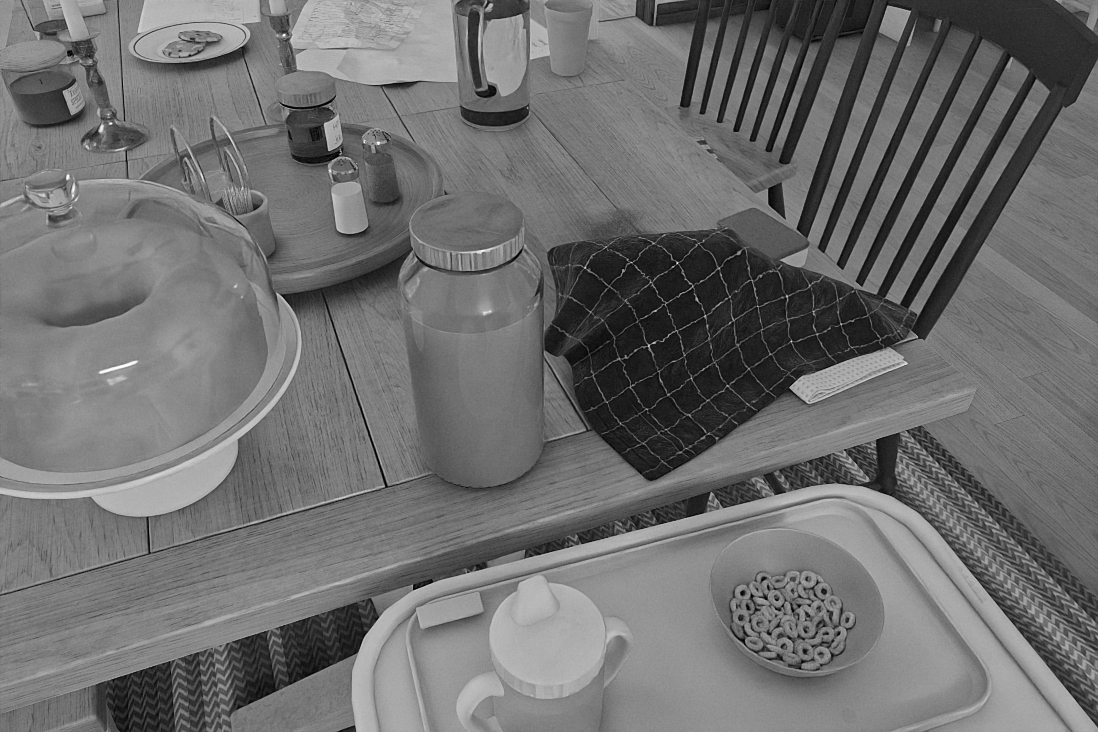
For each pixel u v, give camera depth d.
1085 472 1.791
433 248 0.613
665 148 1.235
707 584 0.674
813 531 0.713
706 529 0.699
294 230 1.003
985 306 2.220
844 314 0.877
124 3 1.694
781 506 0.724
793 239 0.996
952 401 0.852
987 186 2.684
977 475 1.785
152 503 0.729
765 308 0.835
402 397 0.843
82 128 1.283
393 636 0.642
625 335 0.821
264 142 1.170
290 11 1.228
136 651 0.645
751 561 0.660
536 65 1.461
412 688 0.611
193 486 0.742
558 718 0.525
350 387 0.854
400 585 0.712
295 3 1.694
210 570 0.690
